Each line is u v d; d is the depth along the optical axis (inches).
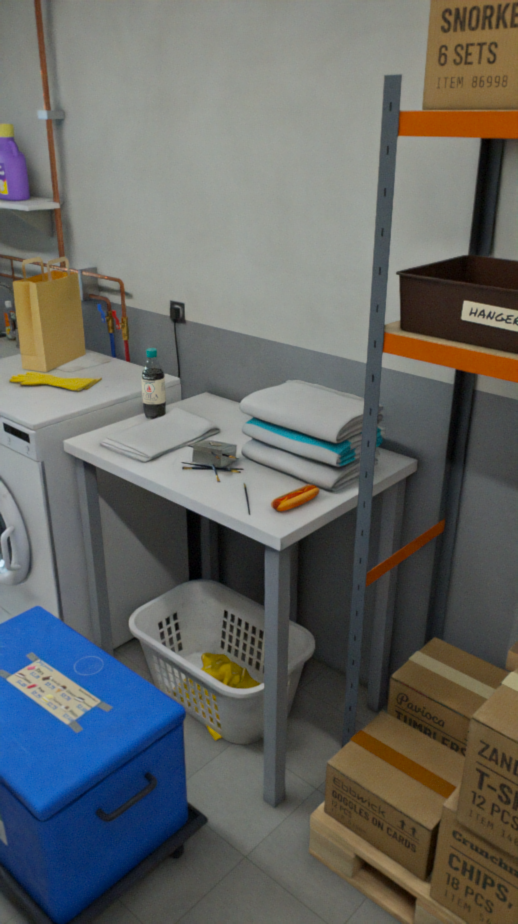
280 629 74.67
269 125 85.00
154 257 104.90
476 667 82.70
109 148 104.37
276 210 88.00
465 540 84.12
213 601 106.97
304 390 82.67
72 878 65.35
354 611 73.98
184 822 75.92
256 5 81.31
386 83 55.08
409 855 70.10
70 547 97.45
